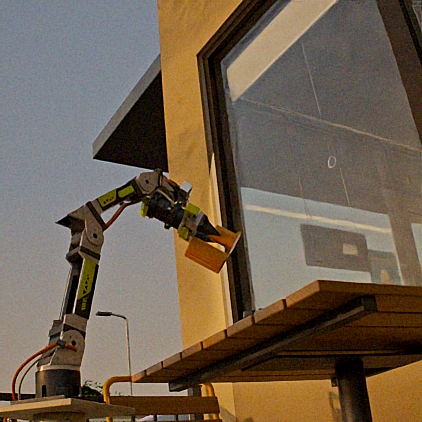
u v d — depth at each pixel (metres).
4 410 1.090
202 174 3.204
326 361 1.169
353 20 4.007
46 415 1.120
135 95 4.204
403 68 2.114
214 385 2.806
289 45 3.011
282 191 5.673
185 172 3.374
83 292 1.294
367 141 4.475
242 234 3.022
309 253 3.570
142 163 4.950
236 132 4.667
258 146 4.890
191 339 3.052
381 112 4.692
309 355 1.110
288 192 5.705
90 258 1.347
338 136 4.355
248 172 5.271
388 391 1.903
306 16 2.916
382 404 1.915
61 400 1.048
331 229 3.755
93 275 1.328
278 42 3.098
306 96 4.265
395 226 4.305
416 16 2.180
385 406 1.902
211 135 3.265
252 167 5.197
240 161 5.083
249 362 1.116
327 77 4.504
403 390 1.850
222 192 3.081
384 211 6.354
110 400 1.812
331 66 4.597
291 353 1.195
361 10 4.132
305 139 4.860
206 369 1.223
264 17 3.172
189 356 1.119
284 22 3.075
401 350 1.332
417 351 1.345
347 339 1.142
